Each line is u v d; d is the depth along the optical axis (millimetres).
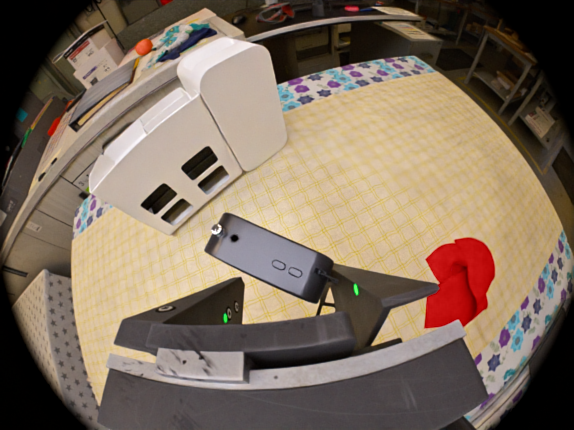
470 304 249
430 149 375
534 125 1020
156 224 317
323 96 470
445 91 446
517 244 266
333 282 101
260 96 279
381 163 375
